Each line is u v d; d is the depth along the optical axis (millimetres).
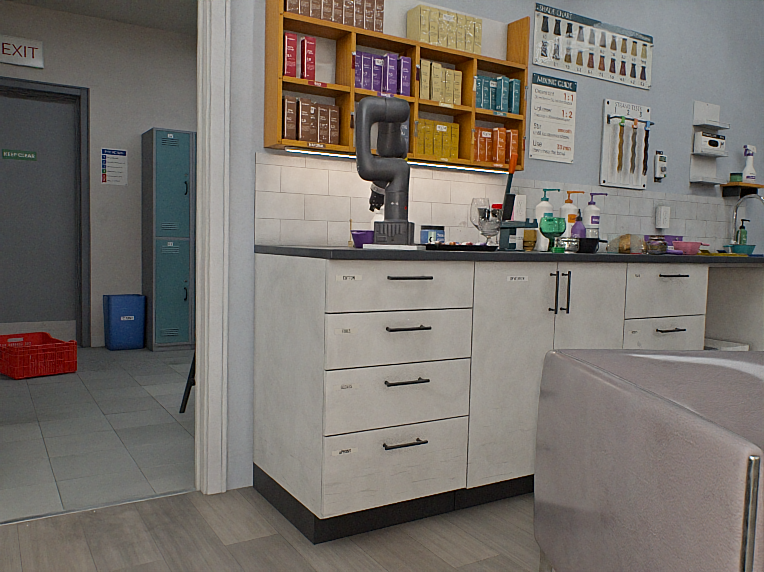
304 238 2532
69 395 3823
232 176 2374
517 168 2904
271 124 2349
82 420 3318
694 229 3821
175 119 5702
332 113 2480
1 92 5149
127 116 5497
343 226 2617
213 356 2373
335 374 1954
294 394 2137
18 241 5286
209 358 2366
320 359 1967
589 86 3293
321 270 1952
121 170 5500
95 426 3221
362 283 1979
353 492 2018
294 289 2124
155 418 3390
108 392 3920
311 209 2538
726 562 769
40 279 5389
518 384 2347
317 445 1994
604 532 1075
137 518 2188
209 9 2287
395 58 2550
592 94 3308
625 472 1009
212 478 2405
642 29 3468
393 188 2107
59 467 2644
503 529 2178
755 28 4003
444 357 2163
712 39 3788
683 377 1341
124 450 2873
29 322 5370
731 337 3369
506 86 2854
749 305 3287
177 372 4556
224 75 2318
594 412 1131
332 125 2484
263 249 2352
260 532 2108
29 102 5253
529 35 2883
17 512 2210
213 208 2332
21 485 2446
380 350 2031
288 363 2175
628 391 1035
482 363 2251
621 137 3351
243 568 1875
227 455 2443
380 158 2104
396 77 2558
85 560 1897
